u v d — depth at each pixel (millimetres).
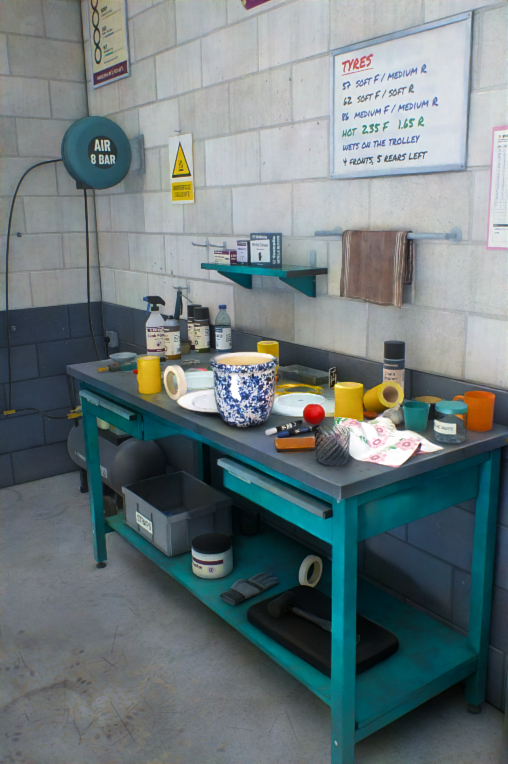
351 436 1792
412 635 2195
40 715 2185
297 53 2455
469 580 2185
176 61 3096
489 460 1956
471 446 1837
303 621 2227
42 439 4094
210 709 2195
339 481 1606
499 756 1983
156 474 3487
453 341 2094
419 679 1990
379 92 2169
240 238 2904
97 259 4093
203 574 2557
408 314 2222
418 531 2331
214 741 2062
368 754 2001
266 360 2068
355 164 2299
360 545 2584
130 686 2310
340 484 1589
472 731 2080
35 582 2975
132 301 3821
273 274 2457
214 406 2213
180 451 3630
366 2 2167
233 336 3061
